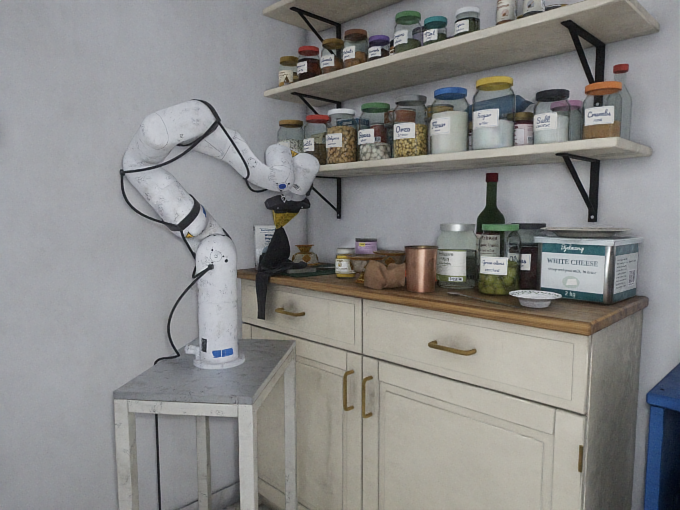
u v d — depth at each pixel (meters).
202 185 1.651
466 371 1.099
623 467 1.137
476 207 1.455
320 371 1.450
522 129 1.255
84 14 1.365
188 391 1.034
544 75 1.291
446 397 1.144
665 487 0.915
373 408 1.308
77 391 1.419
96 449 1.467
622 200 1.184
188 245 1.190
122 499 1.057
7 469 1.309
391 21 1.624
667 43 1.099
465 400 1.109
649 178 1.141
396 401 1.254
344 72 1.444
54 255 1.353
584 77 1.224
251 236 1.803
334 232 1.881
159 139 1.095
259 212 1.821
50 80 1.318
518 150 1.094
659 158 1.125
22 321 1.310
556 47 1.204
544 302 1.013
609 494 1.073
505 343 1.029
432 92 1.533
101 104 1.412
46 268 1.342
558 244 1.114
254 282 1.647
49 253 1.344
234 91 1.712
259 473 1.717
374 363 1.294
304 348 1.490
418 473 1.221
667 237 1.125
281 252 1.593
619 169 1.184
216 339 1.186
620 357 1.062
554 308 1.018
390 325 1.245
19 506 1.335
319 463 1.483
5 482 1.308
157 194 1.134
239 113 1.732
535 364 0.987
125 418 1.038
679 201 1.104
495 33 1.114
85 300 1.417
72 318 1.396
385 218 1.701
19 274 1.298
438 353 1.149
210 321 1.182
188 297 1.643
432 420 1.180
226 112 1.696
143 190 1.138
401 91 1.616
